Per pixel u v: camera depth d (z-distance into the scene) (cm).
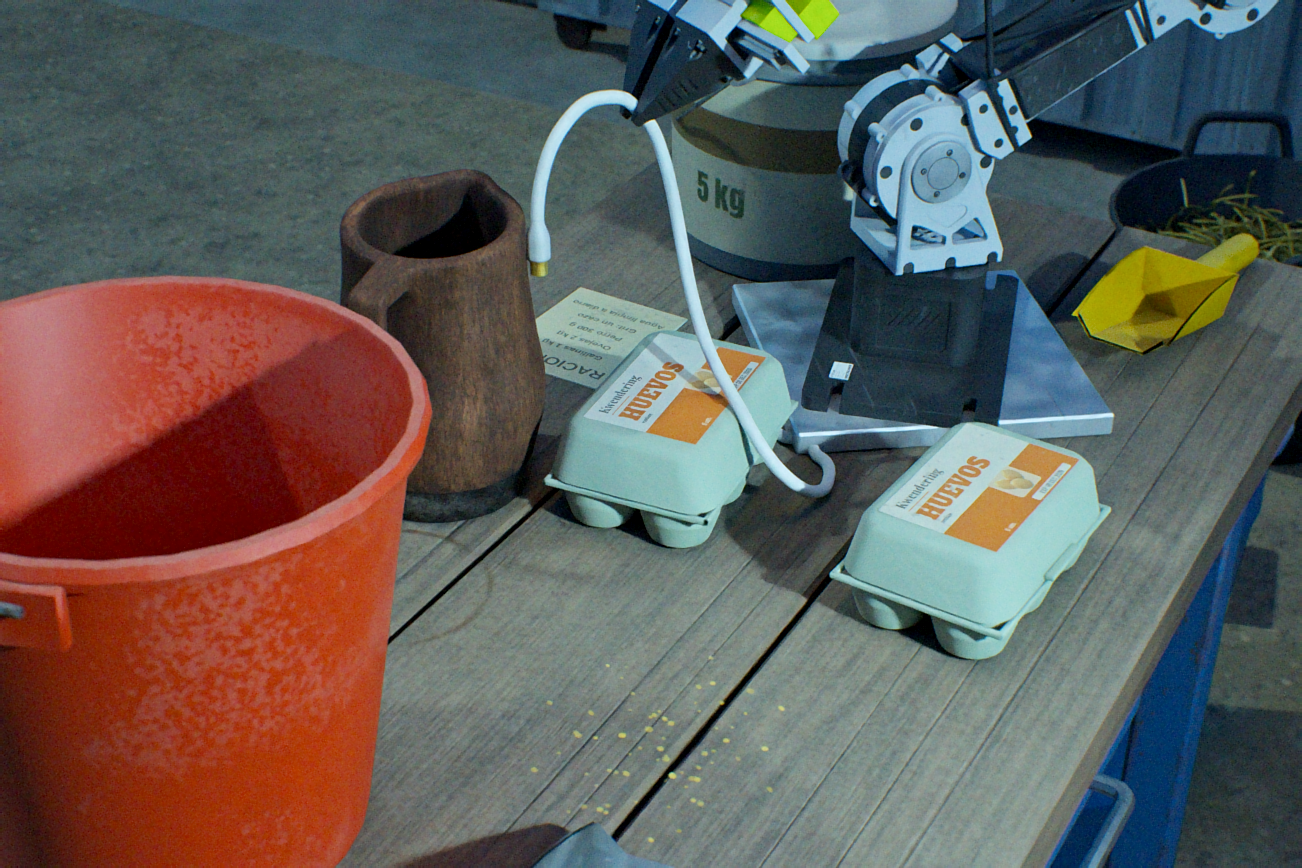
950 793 109.3
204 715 90.7
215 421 107.7
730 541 128.3
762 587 124.3
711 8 123.2
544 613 121.5
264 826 96.6
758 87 149.1
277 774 95.1
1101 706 115.8
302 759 95.8
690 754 111.3
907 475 122.0
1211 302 148.6
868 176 135.9
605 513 127.4
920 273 139.1
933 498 119.8
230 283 104.8
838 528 129.9
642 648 119.0
